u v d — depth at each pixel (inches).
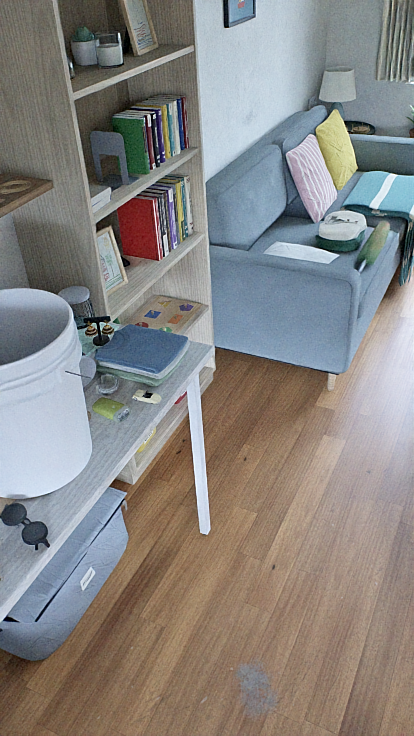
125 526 89.25
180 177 92.38
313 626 75.29
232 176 112.43
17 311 53.98
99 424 59.62
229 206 107.98
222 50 114.98
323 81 162.00
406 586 79.02
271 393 112.06
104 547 80.03
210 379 115.08
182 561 83.89
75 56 74.00
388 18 157.21
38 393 46.43
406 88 166.39
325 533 86.38
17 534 49.35
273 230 127.84
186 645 74.20
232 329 111.32
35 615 69.06
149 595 79.94
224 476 96.15
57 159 67.12
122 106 89.81
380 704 67.55
